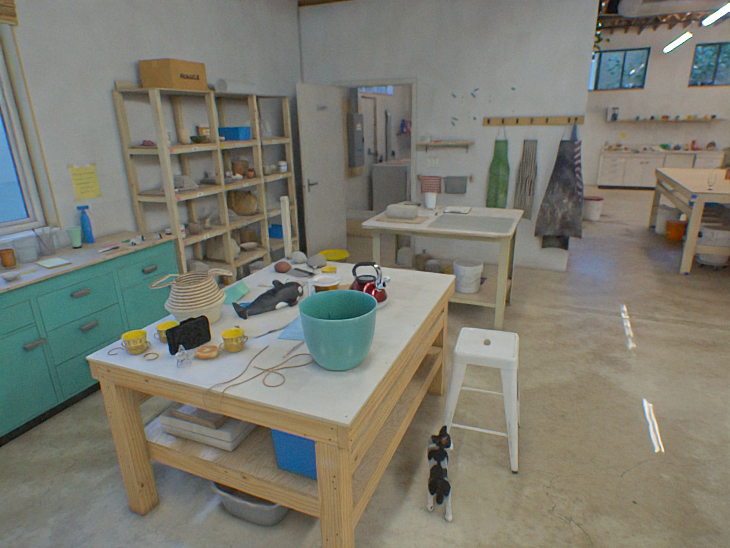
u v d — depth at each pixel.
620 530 1.969
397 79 5.284
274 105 5.286
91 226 3.268
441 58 5.043
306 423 1.508
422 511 2.086
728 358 3.316
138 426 2.008
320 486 1.574
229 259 4.209
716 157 9.765
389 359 1.811
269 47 5.087
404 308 2.292
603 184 10.780
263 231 4.672
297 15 5.518
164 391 1.754
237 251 4.492
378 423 1.841
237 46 4.611
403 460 2.399
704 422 2.640
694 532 1.952
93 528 2.036
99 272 2.932
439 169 5.423
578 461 2.365
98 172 3.384
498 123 4.999
